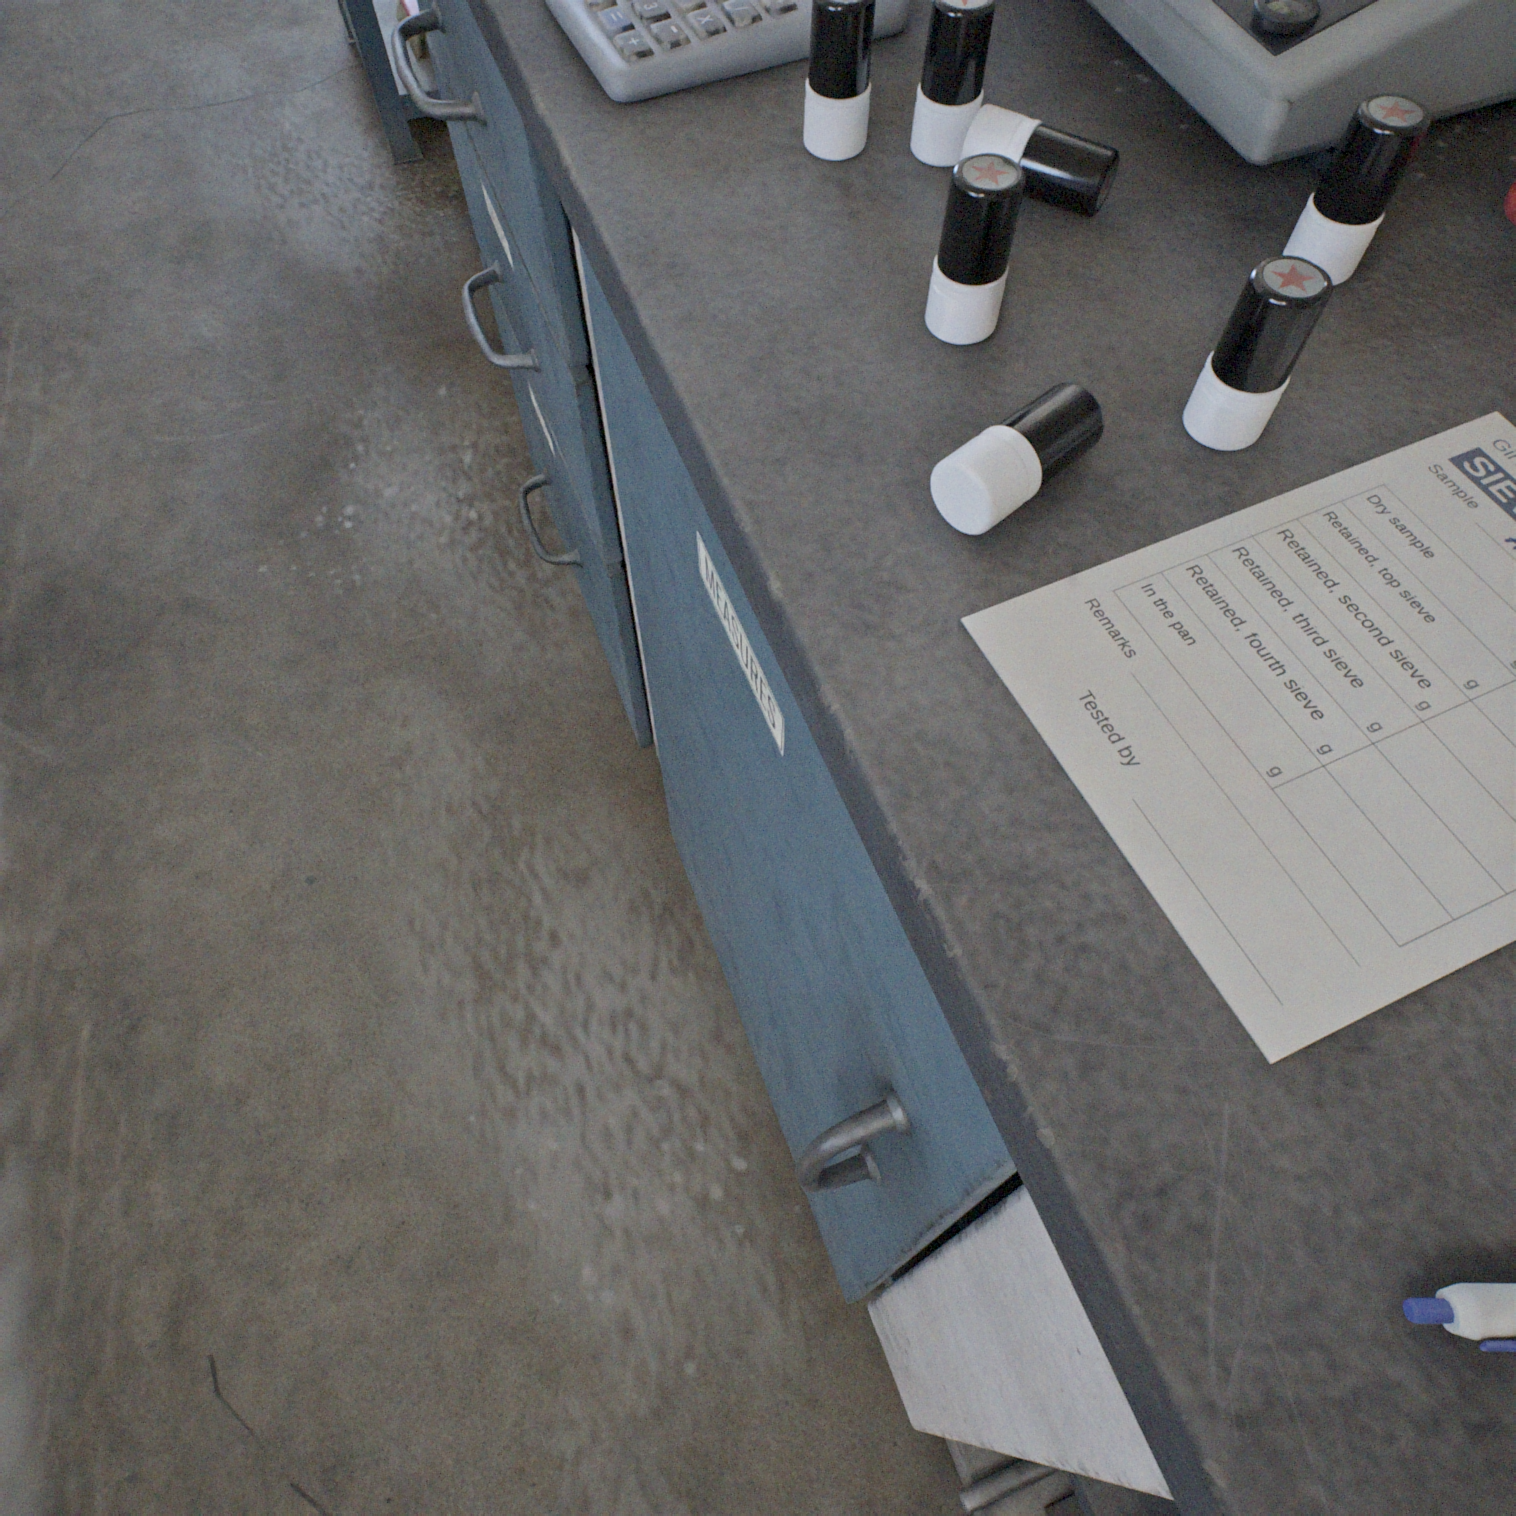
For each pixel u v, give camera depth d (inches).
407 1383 38.33
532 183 25.53
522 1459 37.21
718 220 16.97
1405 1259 9.55
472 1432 37.60
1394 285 16.16
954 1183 16.28
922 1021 15.07
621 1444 37.42
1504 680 12.58
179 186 73.29
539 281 30.01
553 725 52.03
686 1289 39.79
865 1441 37.48
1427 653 12.77
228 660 53.89
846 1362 38.65
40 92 78.56
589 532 38.82
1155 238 16.74
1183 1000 10.69
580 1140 42.39
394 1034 44.48
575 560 46.21
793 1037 28.62
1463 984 10.79
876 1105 18.38
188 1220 40.98
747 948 32.31
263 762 50.95
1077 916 11.13
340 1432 37.62
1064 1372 16.14
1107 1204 9.75
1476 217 16.96
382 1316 39.36
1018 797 11.83
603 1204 41.23
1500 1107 10.20
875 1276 27.91
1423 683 12.56
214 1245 40.55
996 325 15.74
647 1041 44.34
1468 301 15.97
